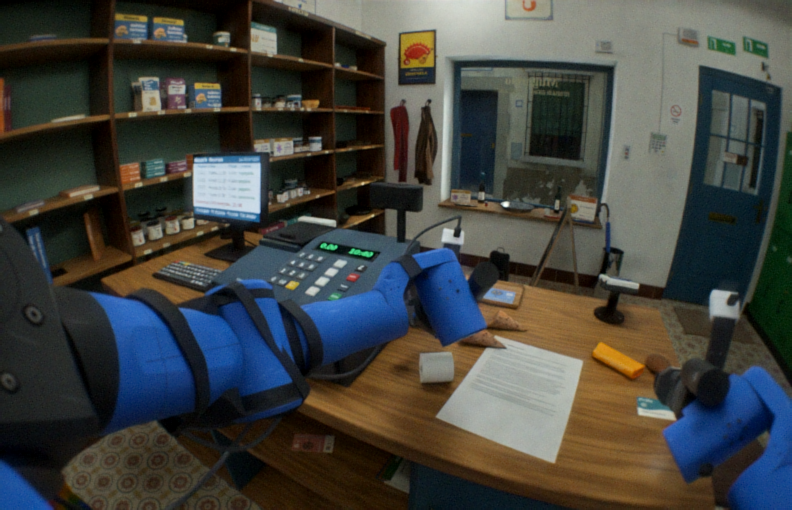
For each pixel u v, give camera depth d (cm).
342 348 36.6
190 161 175.8
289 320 35.7
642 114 245.3
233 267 79.7
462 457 47.1
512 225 330.2
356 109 314.2
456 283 43.8
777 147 189.7
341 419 55.0
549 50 264.4
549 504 43.9
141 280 102.2
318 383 63.1
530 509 45.9
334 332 36.0
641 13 215.9
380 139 352.1
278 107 216.1
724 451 19.4
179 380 19.5
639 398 54.8
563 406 55.7
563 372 64.7
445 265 44.6
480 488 49.0
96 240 136.5
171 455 132.0
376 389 62.1
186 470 125.9
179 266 109.4
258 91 235.5
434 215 364.7
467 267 361.0
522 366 67.5
